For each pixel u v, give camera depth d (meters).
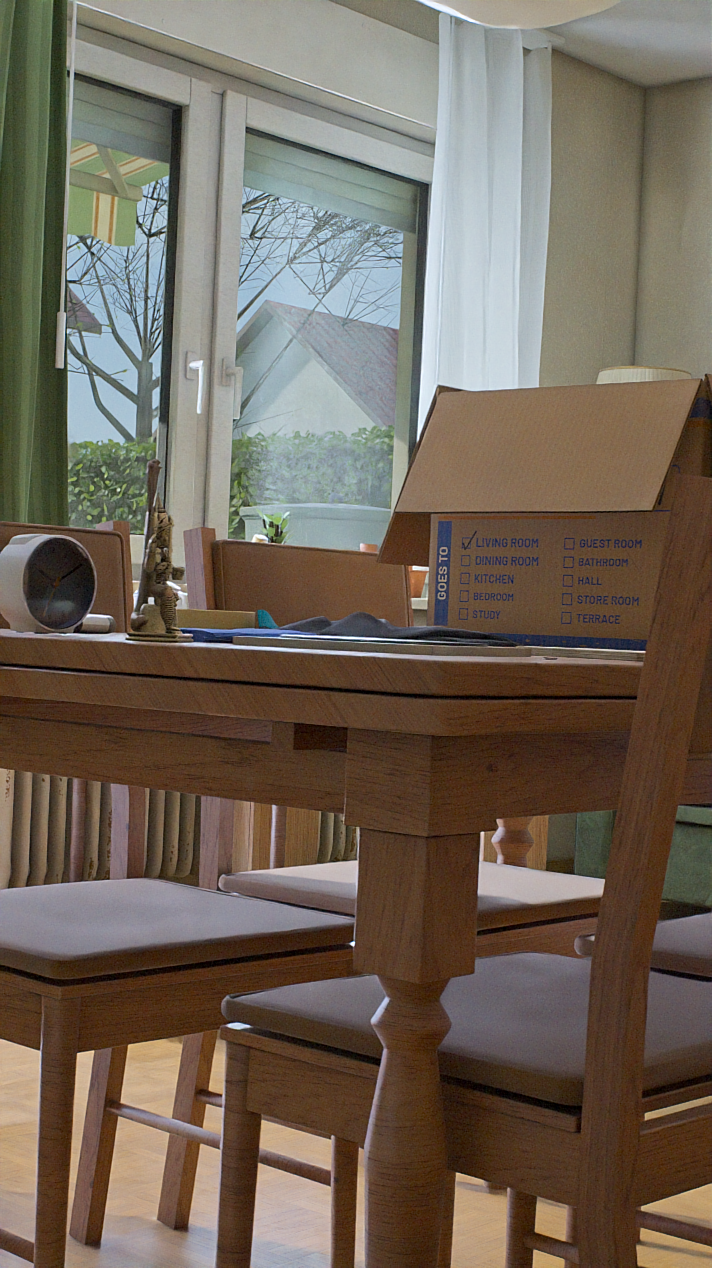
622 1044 1.329
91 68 4.568
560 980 1.704
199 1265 2.269
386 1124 1.384
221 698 1.437
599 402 2.018
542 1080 1.369
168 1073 3.213
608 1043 1.337
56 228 4.199
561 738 1.517
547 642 2.067
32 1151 2.715
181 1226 2.408
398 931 1.374
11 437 4.030
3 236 4.056
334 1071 1.525
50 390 4.222
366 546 3.966
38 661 1.582
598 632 2.025
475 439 2.096
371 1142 1.391
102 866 4.408
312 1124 1.541
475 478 2.064
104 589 2.285
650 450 1.941
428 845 1.361
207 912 2.052
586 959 2.016
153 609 1.553
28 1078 3.137
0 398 4.058
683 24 5.527
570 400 2.044
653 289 6.158
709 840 4.976
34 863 4.259
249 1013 1.581
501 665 1.344
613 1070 1.334
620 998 1.331
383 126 5.388
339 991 1.633
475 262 5.269
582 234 5.959
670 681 1.310
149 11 4.583
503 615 2.105
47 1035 1.753
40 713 2.006
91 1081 2.324
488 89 5.307
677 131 6.113
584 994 1.650
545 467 2.013
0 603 1.686
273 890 2.291
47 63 4.088
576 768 1.533
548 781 1.506
